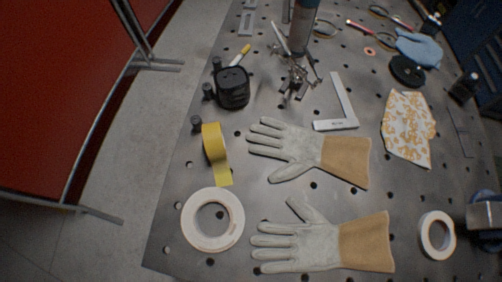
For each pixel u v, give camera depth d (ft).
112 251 3.547
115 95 5.276
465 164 1.473
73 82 3.122
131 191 4.115
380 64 1.989
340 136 1.575
